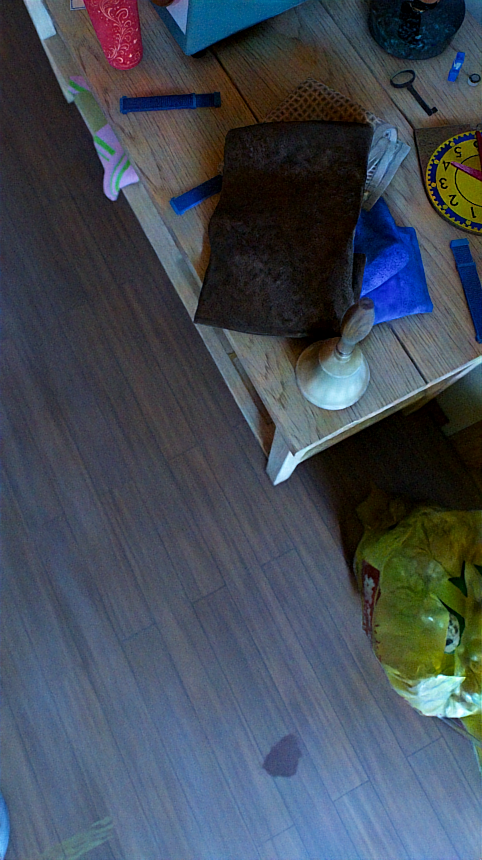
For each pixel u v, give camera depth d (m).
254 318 0.524
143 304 1.375
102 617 1.186
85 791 1.102
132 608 1.190
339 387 0.484
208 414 1.297
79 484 1.262
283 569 1.202
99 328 1.362
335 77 0.607
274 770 1.102
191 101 0.599
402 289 0.518
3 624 1.188
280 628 1.171
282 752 1.110
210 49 0.629
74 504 1.251
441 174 0.566
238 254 0.525
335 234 0.493
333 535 1.218
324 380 0.481
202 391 1.312
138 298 1.380
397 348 0.523
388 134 0.565
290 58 0.616
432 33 0.590
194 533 1.227
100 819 1.089
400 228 0.548
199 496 1.248
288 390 0.516
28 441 1.292
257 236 0.511
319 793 1.090
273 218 0.510
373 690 1.135
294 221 0.504
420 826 1.071
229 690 1.143
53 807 1.096
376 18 0.593
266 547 1.215
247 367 0.528
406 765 1.099
